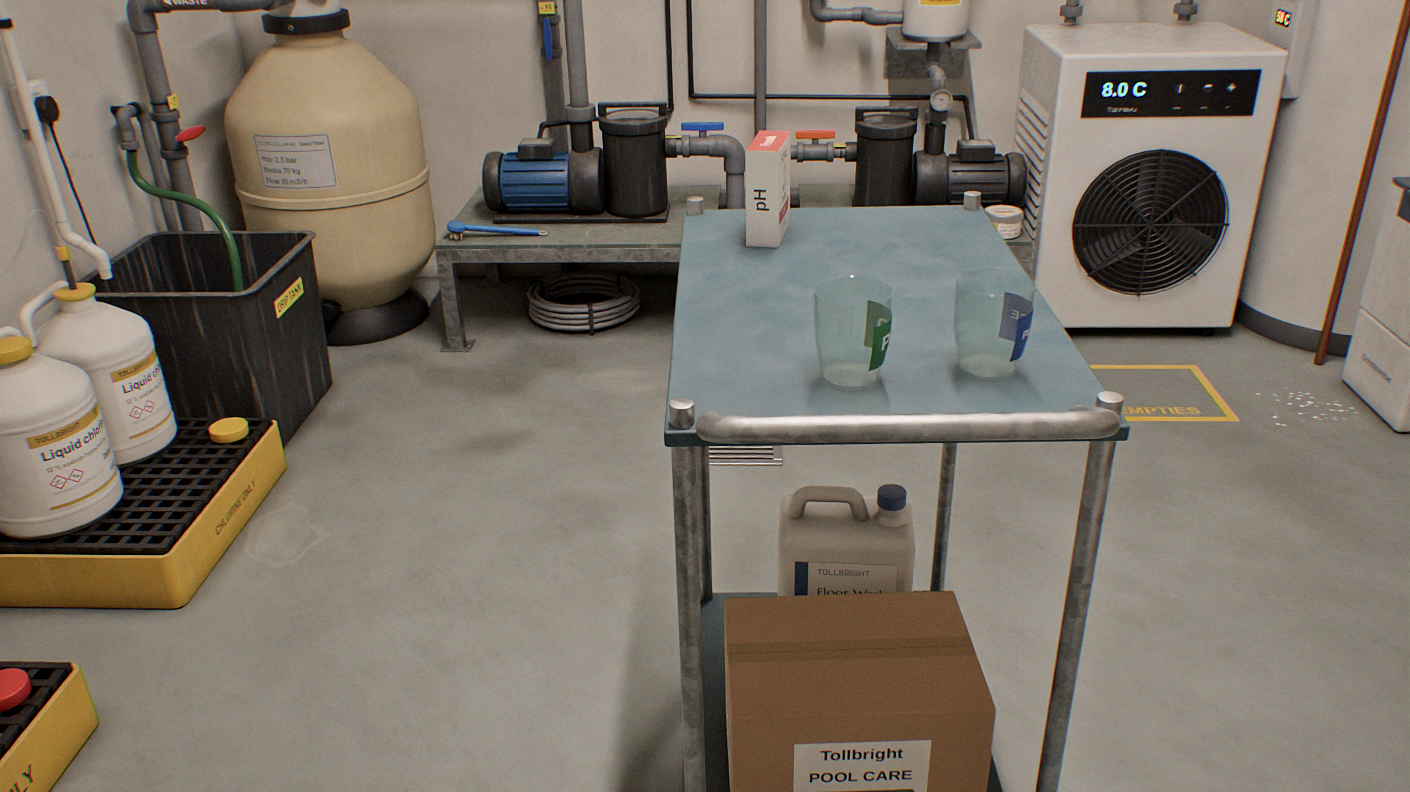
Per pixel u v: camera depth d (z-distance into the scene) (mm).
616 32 3180
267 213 2894
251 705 1829
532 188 3007
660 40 3184
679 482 995
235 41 3218
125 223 2665
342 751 1733
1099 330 3065
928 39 2911
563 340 3092
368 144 2845
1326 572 2076
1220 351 2929
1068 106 2724
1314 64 2702
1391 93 2529
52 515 2022
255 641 1973
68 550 2023
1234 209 2820
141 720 1804
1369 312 2630
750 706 1267
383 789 1662
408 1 3170
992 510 2288
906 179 2970
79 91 2485
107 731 1784
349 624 2009
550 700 1823
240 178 2913
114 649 1963
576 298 3363
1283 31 2754
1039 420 867
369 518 2317
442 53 3232
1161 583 2059
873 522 1555
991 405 993
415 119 2986
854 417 874
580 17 2855
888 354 1092
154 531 2058
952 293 1227
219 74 3124
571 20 2849
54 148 2397
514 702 1820
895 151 2914
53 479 1999
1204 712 1763
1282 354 2904
